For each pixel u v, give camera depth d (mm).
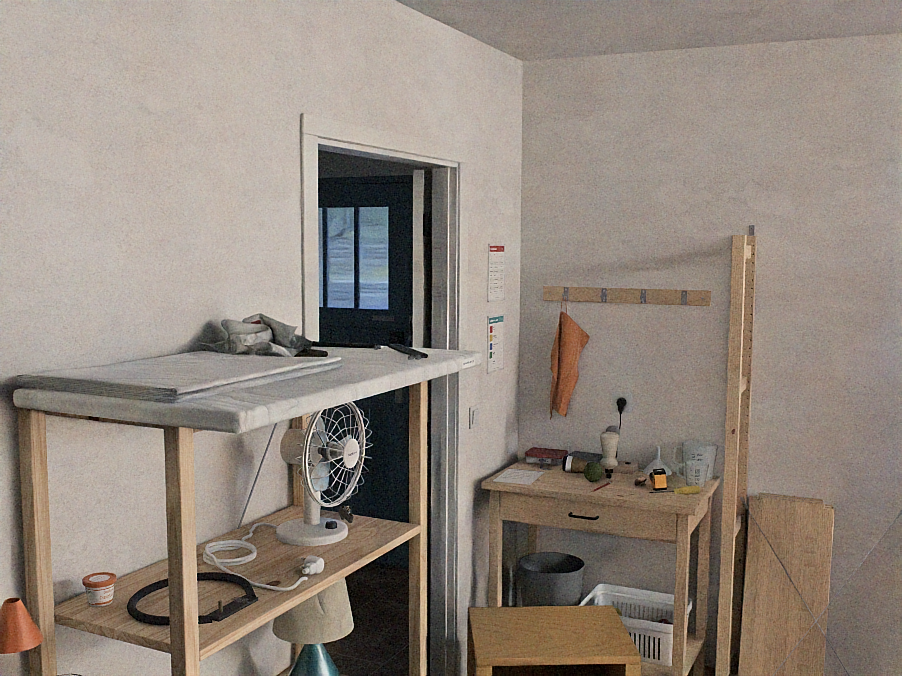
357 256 5035
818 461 3491
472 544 3630
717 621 3706
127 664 1996
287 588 1880
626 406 3782
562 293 3805
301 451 2192
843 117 3353
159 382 1590
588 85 3748
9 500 1708
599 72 3724
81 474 1860
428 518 3632
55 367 1790
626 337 3769
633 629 3455
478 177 3517
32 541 1710
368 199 4965
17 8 1670
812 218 3428
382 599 4639
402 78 2958
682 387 3689
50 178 1758
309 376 1846
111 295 1910
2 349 1680
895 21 3077
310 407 1624
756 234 3519
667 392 3716
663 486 3382
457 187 3357
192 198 2115
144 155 1974
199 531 2190
